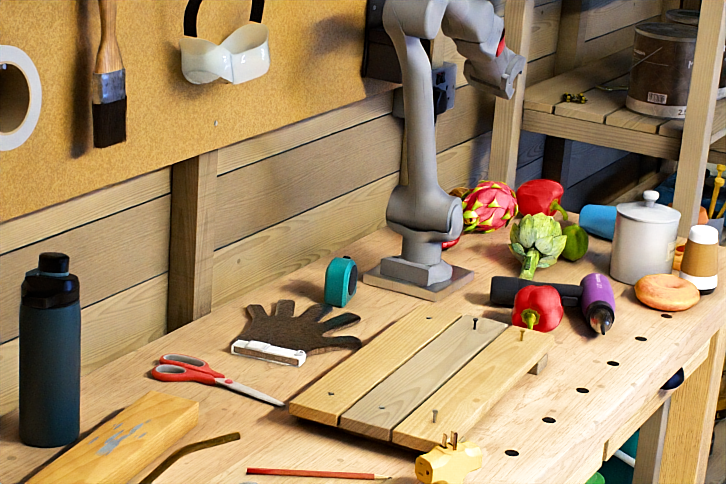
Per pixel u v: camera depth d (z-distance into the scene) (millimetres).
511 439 1933
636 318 2377
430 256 2418
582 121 3002
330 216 2651
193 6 1970
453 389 1974
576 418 2008
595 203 3901
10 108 1704
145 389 1996
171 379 2019
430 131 2319
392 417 1880
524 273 2480
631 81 3018
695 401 2751
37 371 1784
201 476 1778
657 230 2484
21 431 1826
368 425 1861
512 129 3034
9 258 1921
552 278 2527
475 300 2401
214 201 2223
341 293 2315
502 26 2480
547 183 2809
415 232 2405
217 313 2269
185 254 2220
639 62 2979
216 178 2214
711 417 2789
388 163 2804
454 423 1877
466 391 1971
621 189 4065
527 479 1831
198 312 2252
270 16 2211
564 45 3408
